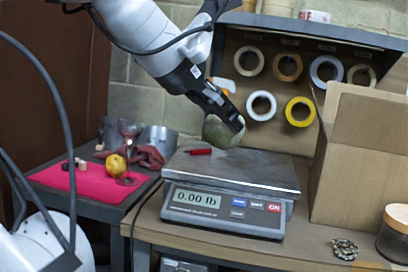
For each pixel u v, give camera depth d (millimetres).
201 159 861
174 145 1299
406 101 898
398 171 691
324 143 773
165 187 767
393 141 671
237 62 1251
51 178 923
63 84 1284
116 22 401
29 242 265
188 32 413
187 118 1443
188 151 915
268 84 1307
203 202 713
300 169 1165
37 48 1078
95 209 833
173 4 1351
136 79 1451
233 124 530
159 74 461
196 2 1326
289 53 1210
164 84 479
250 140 1370
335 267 611
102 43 1431
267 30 1297
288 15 1066
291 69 1276
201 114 1426
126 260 872
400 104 622
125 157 1132
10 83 976
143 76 1441
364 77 1223
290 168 871
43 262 257
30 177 906
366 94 928
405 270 584
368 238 714
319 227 754
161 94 1442
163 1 1353
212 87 514
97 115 1511
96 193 876
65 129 293
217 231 696
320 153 817
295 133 1327
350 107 662
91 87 1487
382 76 1174
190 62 463
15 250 245
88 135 1543
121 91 1476
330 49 1228
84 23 1347
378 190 713
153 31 419
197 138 1453
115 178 991
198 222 679
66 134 293
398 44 942
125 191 913
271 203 717
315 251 650
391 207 671
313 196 794
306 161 1269
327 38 1208
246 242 664
